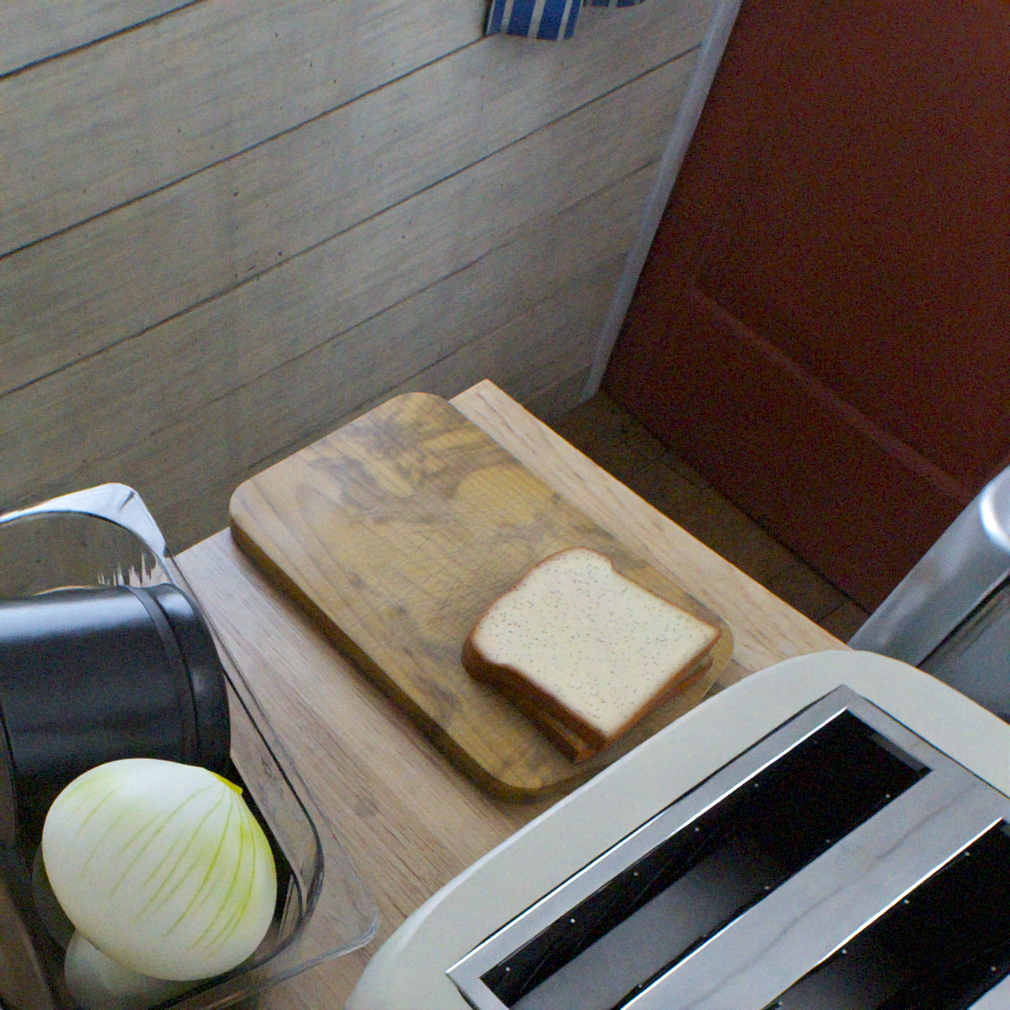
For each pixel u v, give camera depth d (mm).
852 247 1556
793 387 1720
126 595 377
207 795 294
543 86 1418
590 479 648
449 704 541
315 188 1290
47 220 1101
